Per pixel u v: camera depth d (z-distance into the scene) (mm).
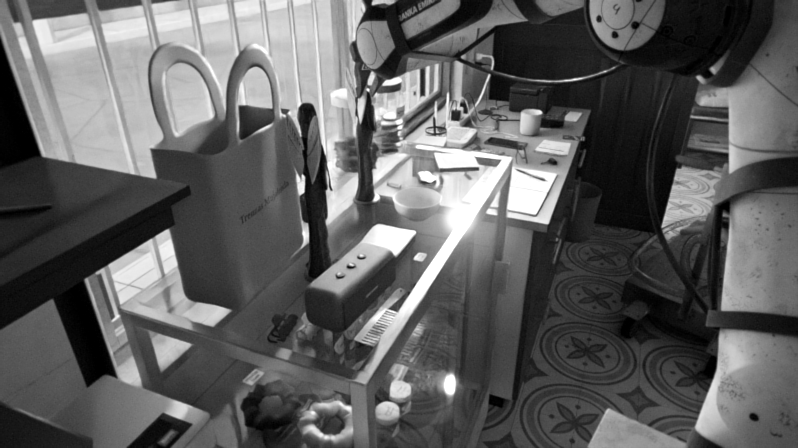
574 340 2258
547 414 1910
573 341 2252
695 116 3693
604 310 2436
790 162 389
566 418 1894
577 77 2834
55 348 801
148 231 541
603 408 1933
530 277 1627
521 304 1681
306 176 836
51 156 806
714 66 427
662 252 2522
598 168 3011
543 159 1950
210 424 707
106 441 663
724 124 4033
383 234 1559
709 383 2037
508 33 2864
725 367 436
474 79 2709
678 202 3412
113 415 699
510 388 1853
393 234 1558
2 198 554
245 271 836
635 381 2049
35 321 764
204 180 738
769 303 421
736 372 421
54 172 615
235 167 771
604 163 2986
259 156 820
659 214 2979
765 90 393
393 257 866
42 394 795
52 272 453
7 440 501
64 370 823
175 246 815
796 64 374
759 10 377
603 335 2285
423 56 709
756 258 432
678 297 2210
